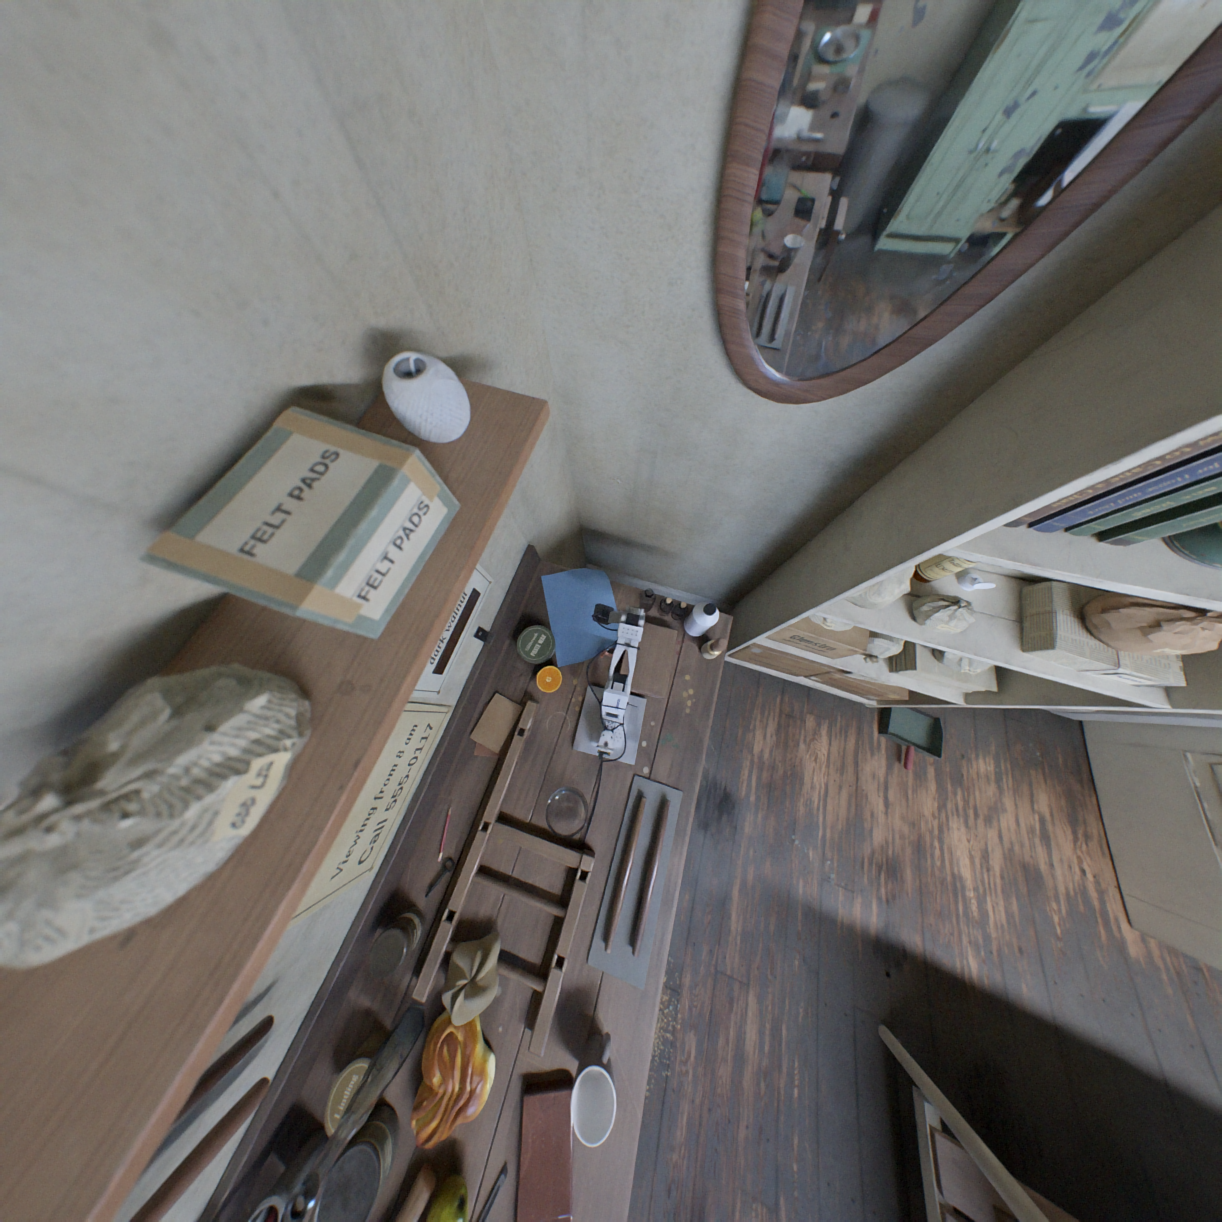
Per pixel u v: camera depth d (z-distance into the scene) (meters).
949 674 1.181
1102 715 1.593
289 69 0.290
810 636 1.178
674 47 0.410
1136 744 1.560
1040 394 0.506
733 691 1.760
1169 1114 1.346
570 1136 0.650
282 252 0.299
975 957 1.438
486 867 0.784
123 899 0.214
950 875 1.517
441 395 0.326
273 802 0.265
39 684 0.252
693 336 0.643
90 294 0.229
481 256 0.503
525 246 0.592
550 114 0.474
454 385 0.336
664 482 1.040
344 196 0.332
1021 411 0.522
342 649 0.302
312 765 0.272
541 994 0.717
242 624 0.310
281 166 0.291
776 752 1.665
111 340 0.238
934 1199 1.152
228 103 0.265
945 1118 1.140
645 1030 0.701
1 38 0.205
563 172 0.512
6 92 0.206
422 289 0.425
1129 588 0.561
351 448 0.274
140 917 0.220
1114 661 0.836
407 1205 0.630
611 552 1.617
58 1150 0.218
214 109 0.260
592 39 0.422
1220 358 0.367
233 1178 0.601
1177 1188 1.303
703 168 0.468
